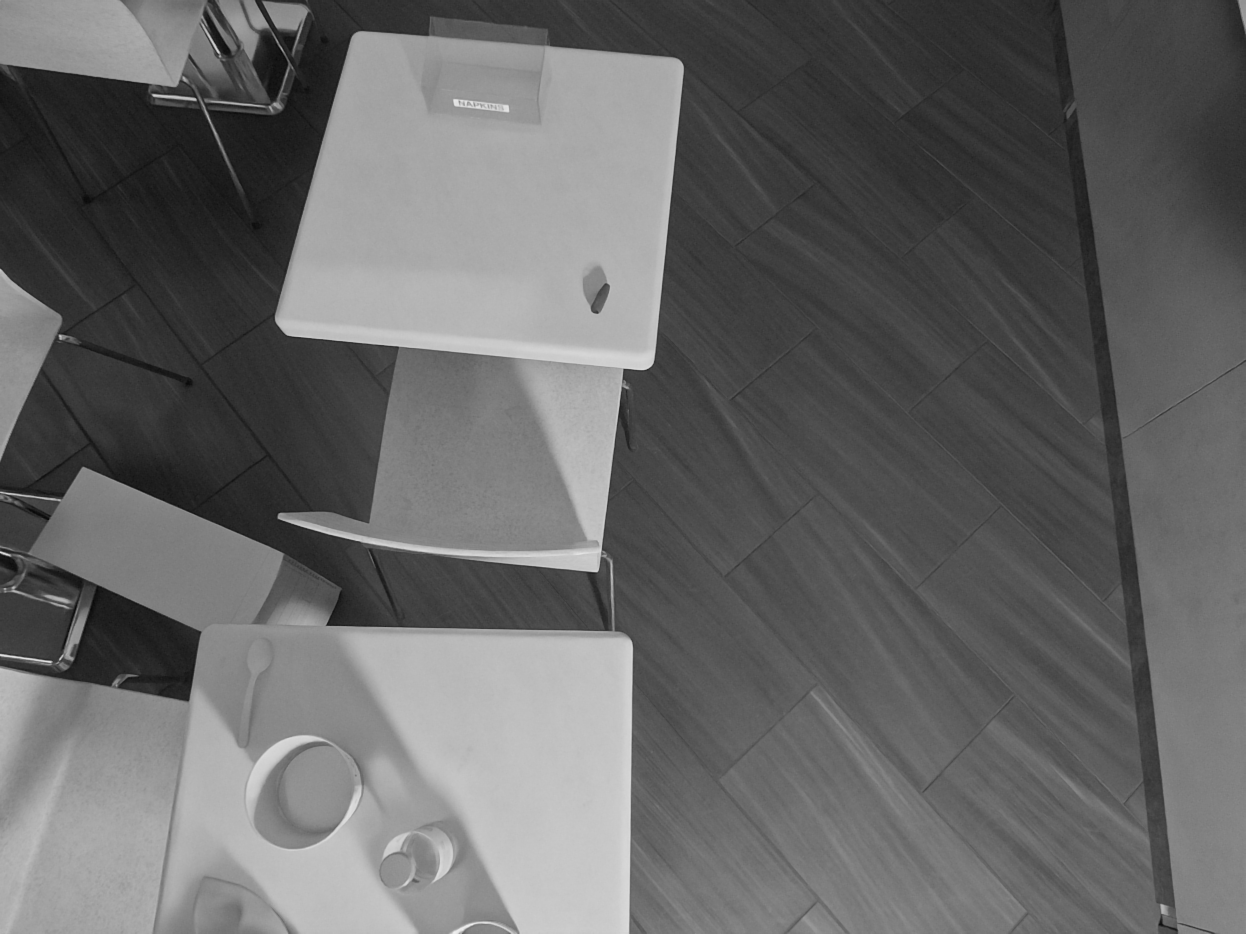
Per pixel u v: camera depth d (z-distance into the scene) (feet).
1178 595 5.608
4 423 5.093
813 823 5.830
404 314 4.247
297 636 3.728
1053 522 6.547
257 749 3.573
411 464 5.082
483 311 4.258
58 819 4.460
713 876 5.713
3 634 6.072
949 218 7.430
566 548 3.849
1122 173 6.624
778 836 5.801
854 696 6.108
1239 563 5.049
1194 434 5.556
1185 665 5.481
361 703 3.641
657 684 6.118
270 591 5.148
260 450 6.653
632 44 8.011
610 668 3.703
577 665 3.705
